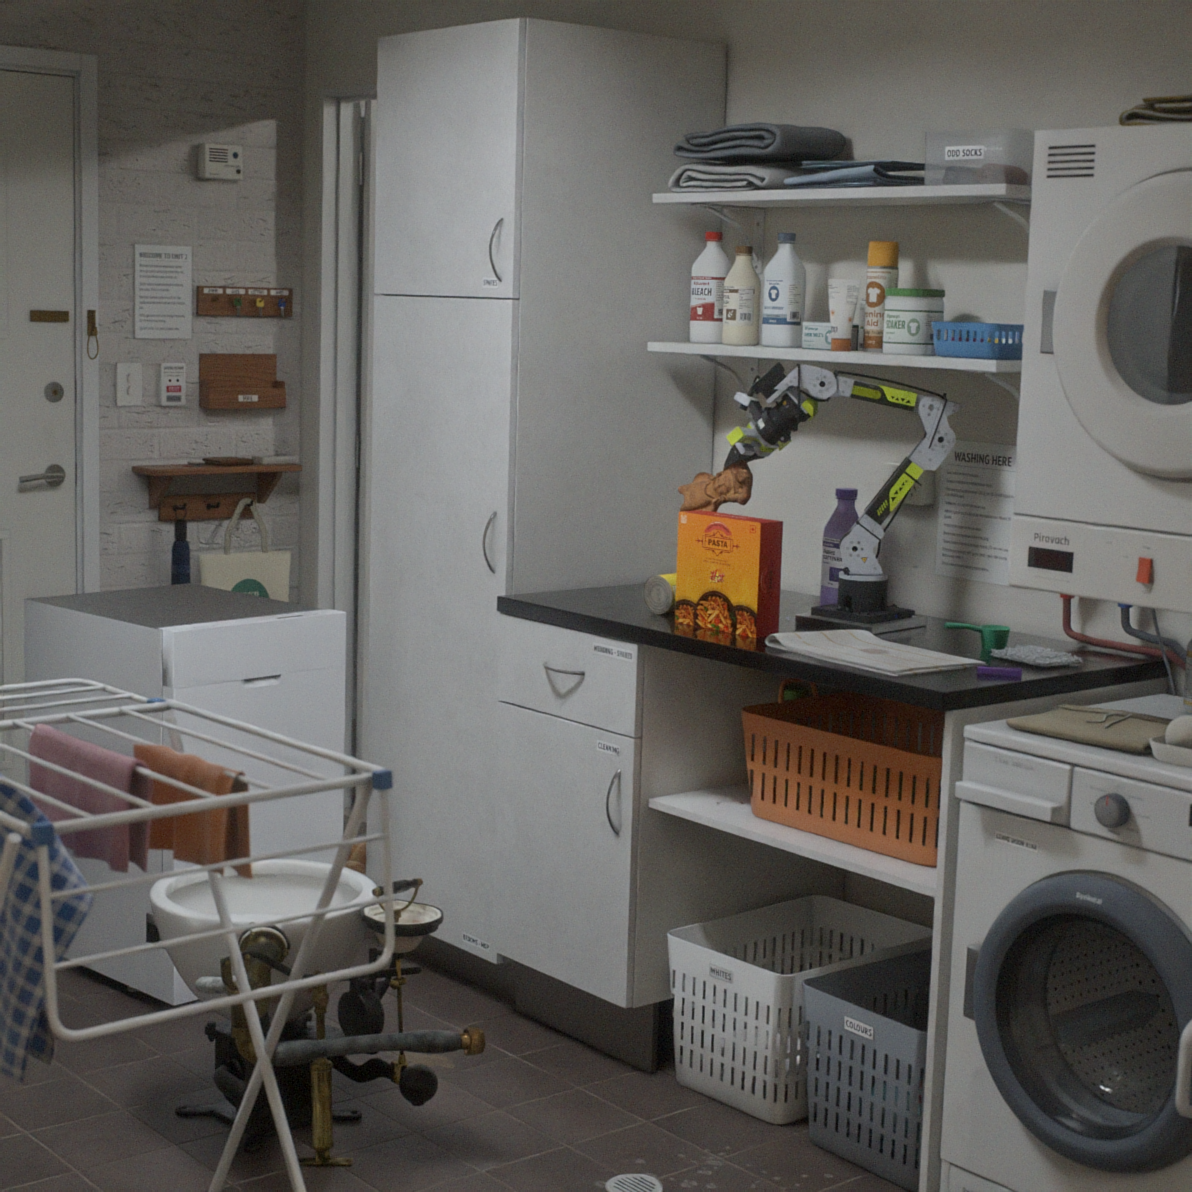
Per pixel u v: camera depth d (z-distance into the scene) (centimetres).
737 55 445.3
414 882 367.6
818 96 427.7
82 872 450.0
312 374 587.0
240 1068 372.6
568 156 423.4
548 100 418.3
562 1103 390.9
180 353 567.4
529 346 423.3
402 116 444.7
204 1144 367.3
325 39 570.2
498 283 422.3
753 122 443.0
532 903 421.8
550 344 426.6
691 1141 375.1
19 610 547.4
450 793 447.9
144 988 436.9
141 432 562.9
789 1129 381.8
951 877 339.0
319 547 590.9
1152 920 301.1
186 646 421.2
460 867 446.9
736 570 382.0
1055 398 324.0
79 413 550.7
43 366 542.9
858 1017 360.7
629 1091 397.9
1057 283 322.2
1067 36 378.4
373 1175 356.5
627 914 398.3
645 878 399.5
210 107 563.5
